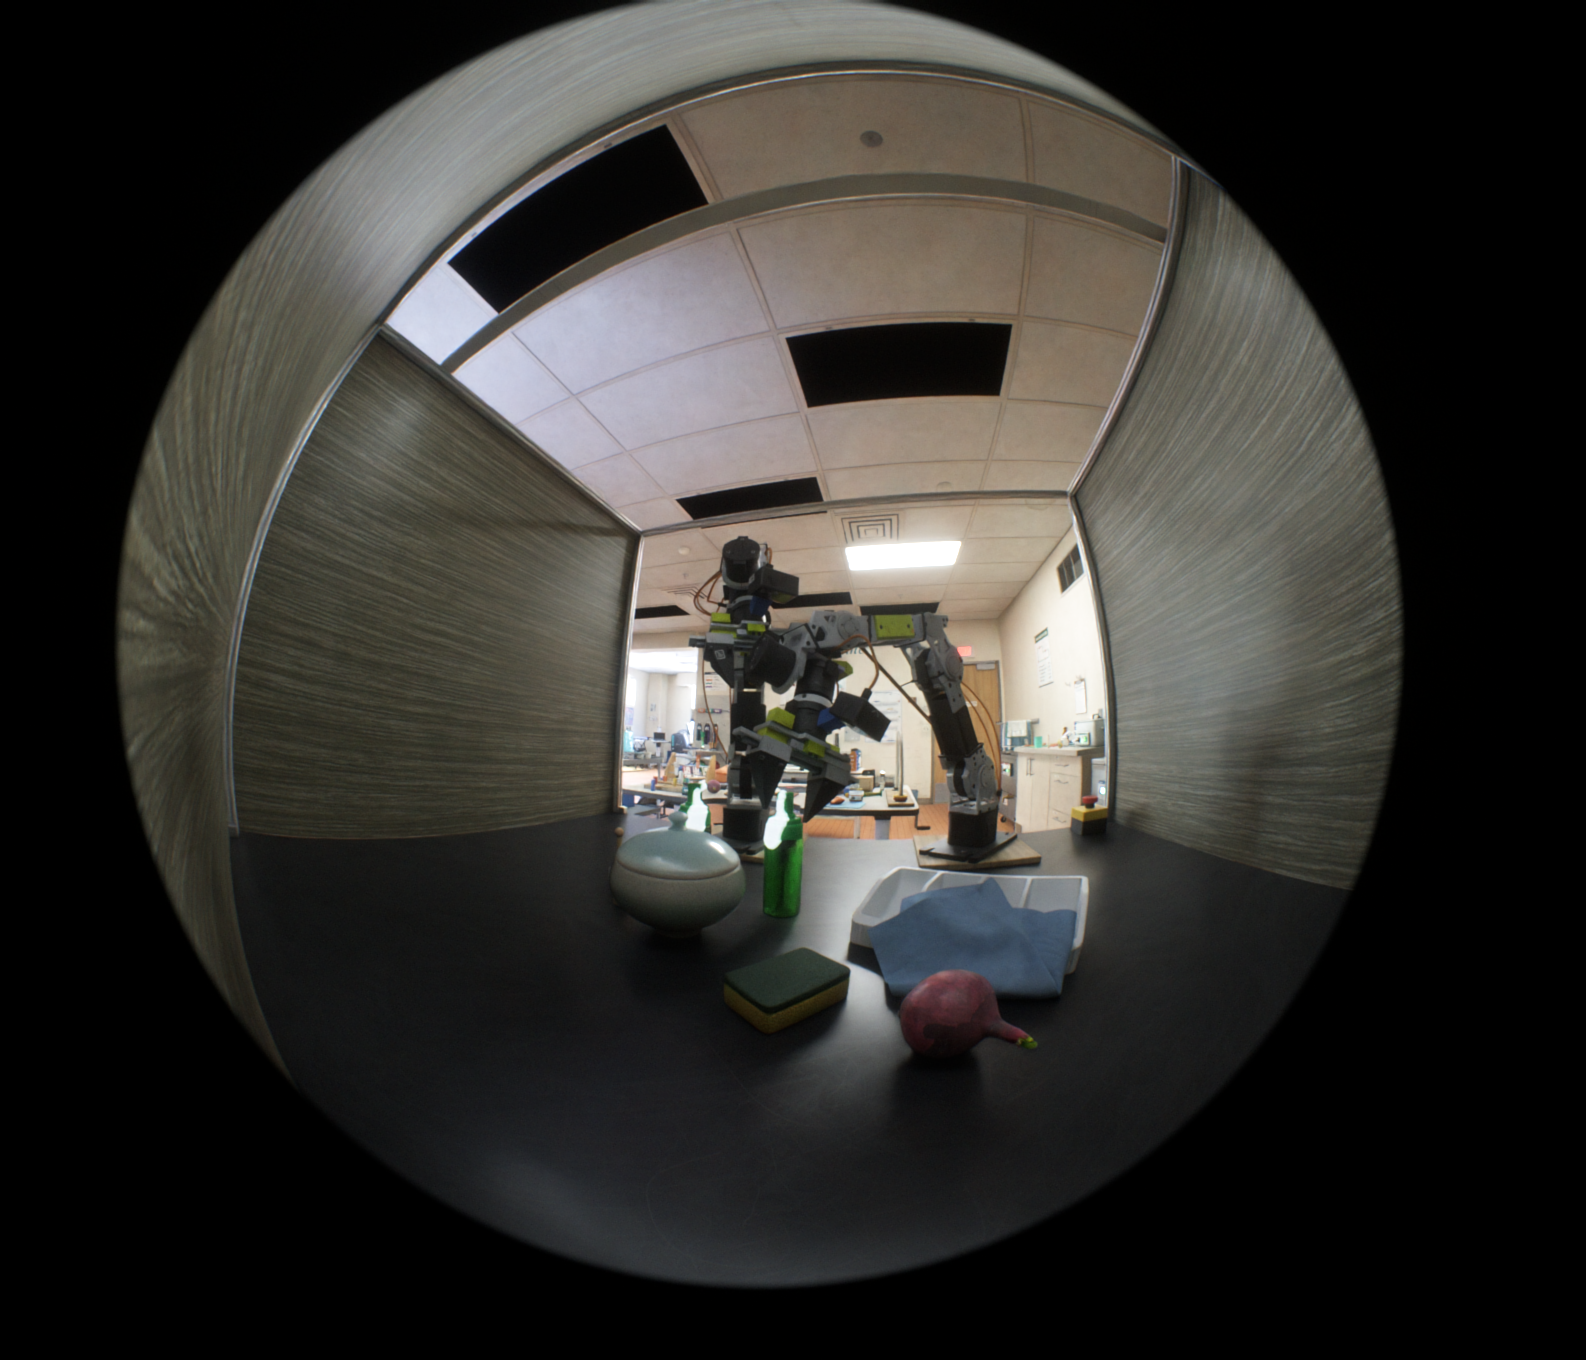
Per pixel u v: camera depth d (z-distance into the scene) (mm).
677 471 2741
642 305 1388
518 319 452
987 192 222
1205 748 353
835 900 498
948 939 288
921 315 1369
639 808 2643
